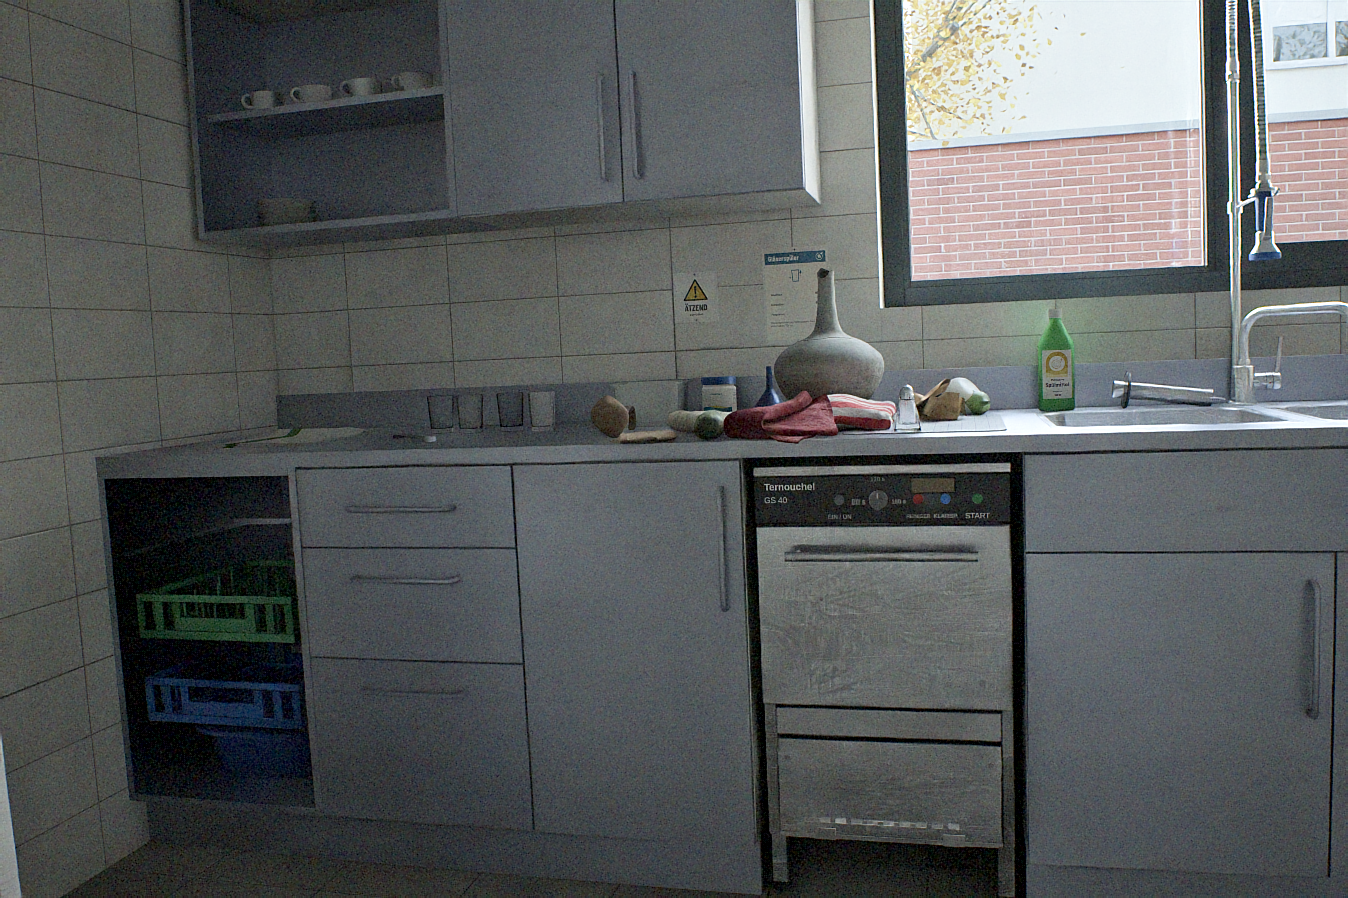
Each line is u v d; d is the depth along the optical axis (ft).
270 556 9.636
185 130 8.733
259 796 7.802
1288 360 7.813
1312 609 5.884
